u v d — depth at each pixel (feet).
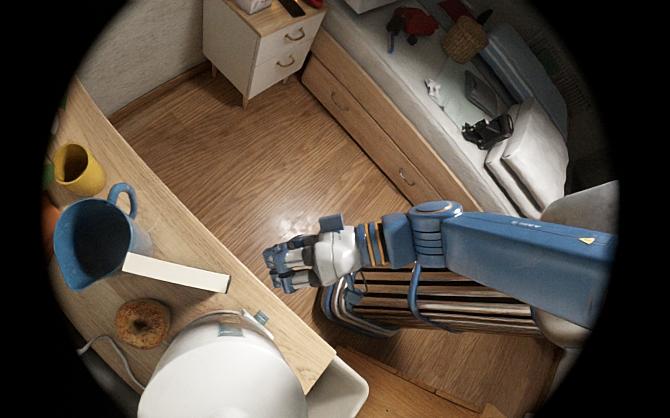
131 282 1.410
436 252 0.975
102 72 2.869
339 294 4.036
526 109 4.496
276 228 4.501
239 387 0.761
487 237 0.723
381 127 4.932
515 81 5.155
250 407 0.754
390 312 3.154
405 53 4.273
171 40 3.456
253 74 3.722
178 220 1.604
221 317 1.206
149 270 0.941
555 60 7.460
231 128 4.609
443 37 4.853
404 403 2.503
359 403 2.728
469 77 4.696
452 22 5.403
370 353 4.629
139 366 1.311
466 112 4.558
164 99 4.227
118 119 3.780
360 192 5.407
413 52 4.383
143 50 3.185
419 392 2.485
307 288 4.464
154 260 0.957
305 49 4.337
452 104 4.428
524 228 0.688
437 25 4.753
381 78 4.276
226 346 0.799
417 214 1.000
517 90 5.241
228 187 4.339
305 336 1.748
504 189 4.485
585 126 8.846
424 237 0.984
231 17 3.135
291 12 3.265
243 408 0.744
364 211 5.330
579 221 1.457
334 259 0.970
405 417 2.352
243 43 3.363
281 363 0.853
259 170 4.633
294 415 0.815
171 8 2.968
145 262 0.941
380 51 4.035
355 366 3.598
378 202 5.532
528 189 4.061
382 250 1.023
